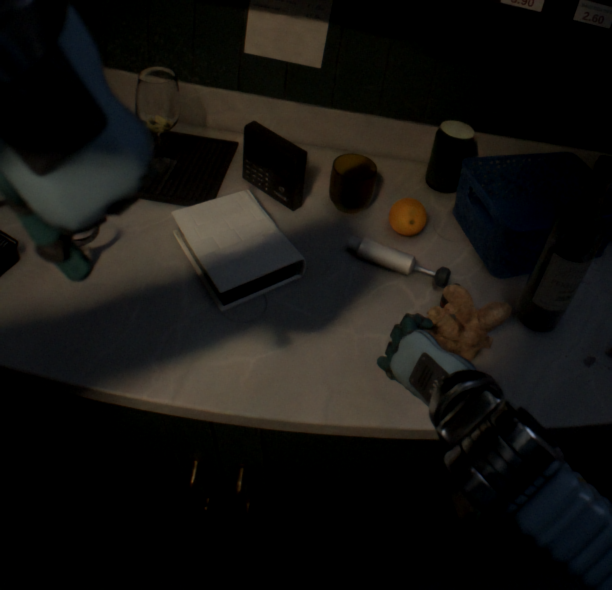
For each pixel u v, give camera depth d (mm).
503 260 794
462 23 941
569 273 674
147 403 457
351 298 690
